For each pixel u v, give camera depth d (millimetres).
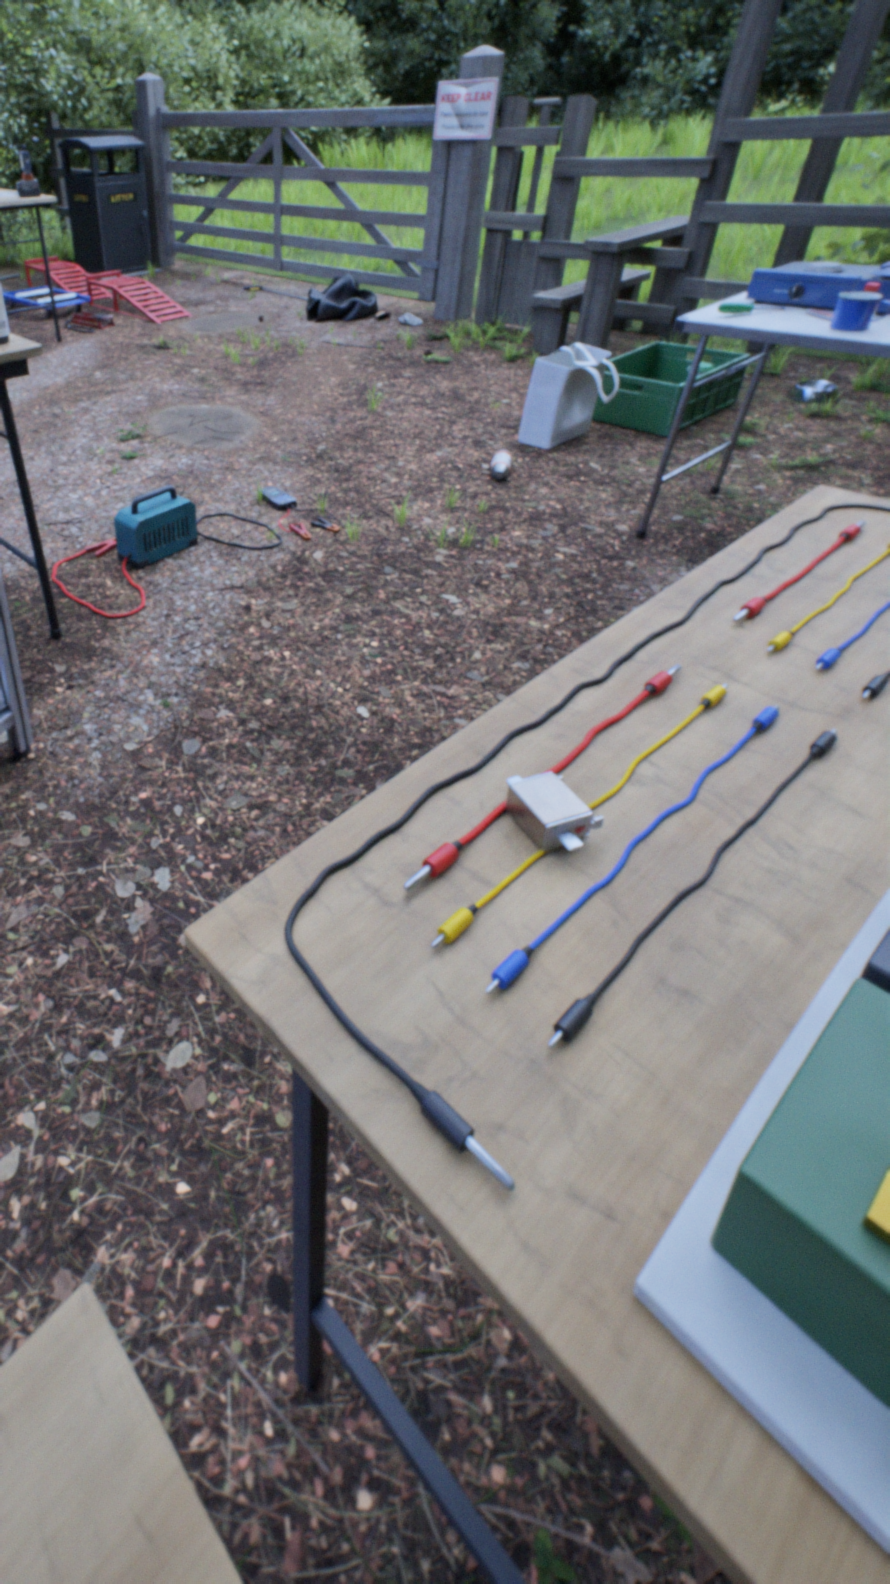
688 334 4579
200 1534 388
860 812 728
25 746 1935
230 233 6986
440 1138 513
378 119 5524
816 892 659
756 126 4010
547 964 607
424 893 660
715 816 725
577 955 613
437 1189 491
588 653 933
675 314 4540
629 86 18347
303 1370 1002
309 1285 901
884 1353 400
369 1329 1060
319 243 6281
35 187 4982
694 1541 926
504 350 4689
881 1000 498
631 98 18493
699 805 736
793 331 2263
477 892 660
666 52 17763
